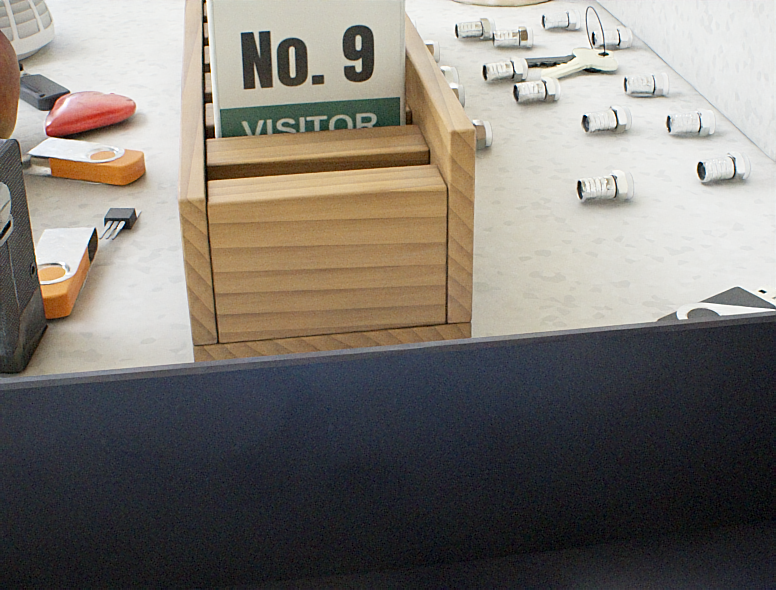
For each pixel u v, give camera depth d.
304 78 0.383
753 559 0.290
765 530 0.300
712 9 0.566
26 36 0.639
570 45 0.664
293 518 0.275
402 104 0.393
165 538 0.272
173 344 0.385
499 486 0.281
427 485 0.277
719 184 0.499
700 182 0.500
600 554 0.293
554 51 0.653
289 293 0.358
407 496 0.278
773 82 0.509
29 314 0.373
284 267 0.353
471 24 0.664
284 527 0.276
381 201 0.349
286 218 0.346
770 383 0.281
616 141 0.539
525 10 0.725
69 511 0.264
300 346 0.367
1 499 0.259
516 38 0.651
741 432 0.287
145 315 0.401
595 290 0.418
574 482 0.285
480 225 0.462
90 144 0.508
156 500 0.266
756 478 0.296
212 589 0.281
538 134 0.544
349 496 0.275
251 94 0.382
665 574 0.286
